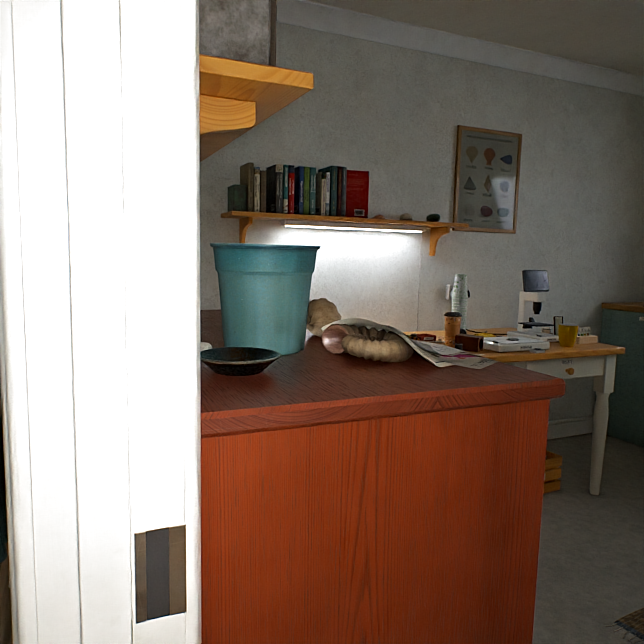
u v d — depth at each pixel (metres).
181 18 0.382
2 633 0.687
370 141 2.927
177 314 0.400
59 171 0.358
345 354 0.829
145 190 0.381
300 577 0.582
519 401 0.668
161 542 0.414
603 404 2.780
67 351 0.373
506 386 0.655
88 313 0.364
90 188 0.356
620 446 3.596
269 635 0.575
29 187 0.352
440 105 3.076
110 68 0.353
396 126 2.979
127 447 0.385
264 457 0.549
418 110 3.023
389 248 3.050
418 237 3.118
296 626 0.587
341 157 2.870
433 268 3.183
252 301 0.782
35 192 0.354
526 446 0.693
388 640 0.640
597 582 2.070
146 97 0.374
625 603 1.946
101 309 0.367
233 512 0.543
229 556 0.546
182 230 0.395
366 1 2.608
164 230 0.389
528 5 2.611
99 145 0.355
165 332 0.398
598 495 2.837
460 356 0.826
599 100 3.552
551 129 3.419
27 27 0.342
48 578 0.385
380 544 0.619
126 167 0.374
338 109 2.833
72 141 0.349
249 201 2.524
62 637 0.393
